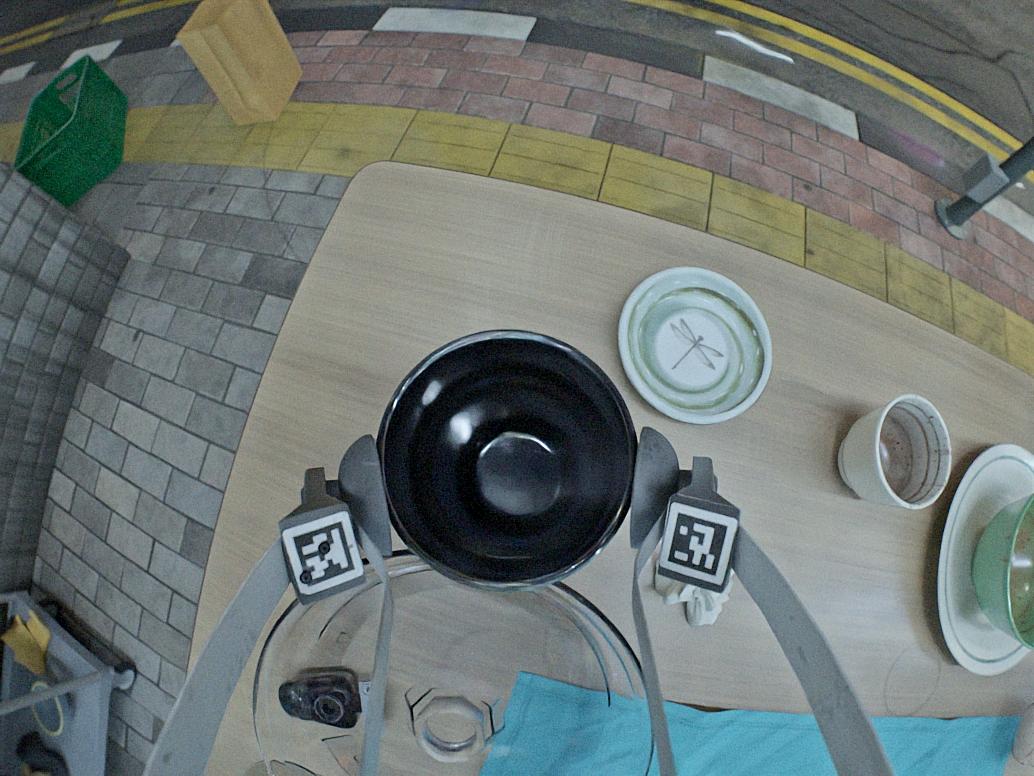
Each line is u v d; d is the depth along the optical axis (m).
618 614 0.248
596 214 0.306
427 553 0.137
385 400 0.280
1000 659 0.203
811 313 0.286
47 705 0.692
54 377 0.990
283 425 0.278
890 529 0.250
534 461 0.262
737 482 0.263
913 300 1.082
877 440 0.209
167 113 1.350
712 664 0.238
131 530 0.988
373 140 1.238
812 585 0.245
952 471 0.256
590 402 0.173
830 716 0.053
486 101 1.257
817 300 0.289
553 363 0.165
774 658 0.236
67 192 1.221
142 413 1.063
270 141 1.260
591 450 0.184
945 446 0.209
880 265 1.108
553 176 1.181
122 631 0.919
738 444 0.268
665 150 1.200
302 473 0.270
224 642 0.067
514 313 0.290
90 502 1.006
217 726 0.056
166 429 1.050
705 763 0.218
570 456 0.249
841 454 0.259
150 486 1.015
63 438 1.055
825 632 0.237
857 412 0.270
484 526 0.221
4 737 0.673
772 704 0.228
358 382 0.283
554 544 0.173
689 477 0.139
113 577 0.954
